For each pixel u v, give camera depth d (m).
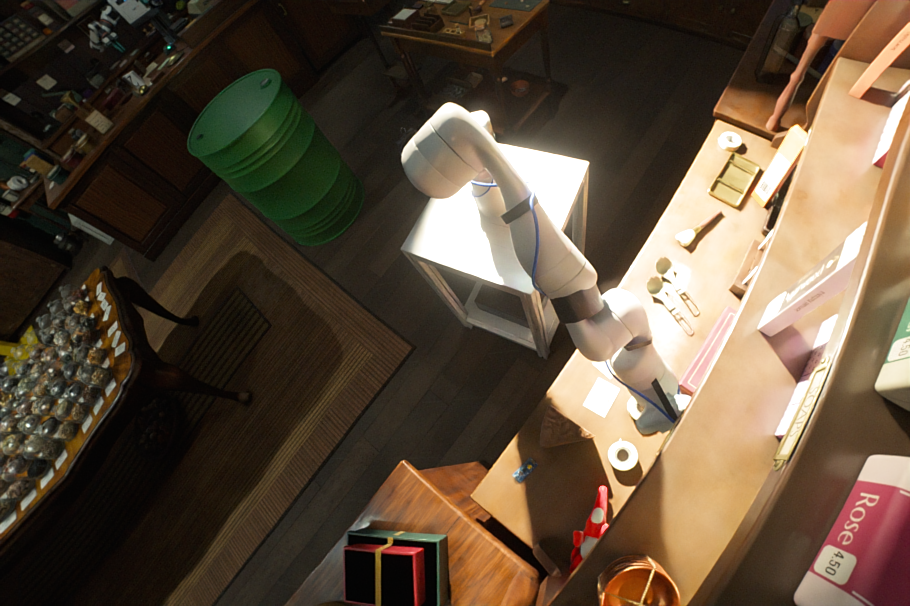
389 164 2.411
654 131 2.003
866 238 0.193
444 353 1.789
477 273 1.018
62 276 3.207
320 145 1.895
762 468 0.386
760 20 1.835
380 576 0.570
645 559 0.349
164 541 1.718
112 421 1.234
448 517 0.689
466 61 1.660
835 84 0.567
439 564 0.604
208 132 1.609
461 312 1.603
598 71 2.307
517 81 2.049
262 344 2.083
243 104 1.617
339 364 1.901
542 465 0.724
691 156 1.878
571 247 0.462
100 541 1.812
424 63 2.810
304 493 1.668
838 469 0.146
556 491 0.696
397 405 1.741
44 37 2.489
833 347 0.174
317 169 1.897
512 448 0.752
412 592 0.549
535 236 0.447
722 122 0.937
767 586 0.135
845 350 0.166
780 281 0.468
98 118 1.990
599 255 1.790
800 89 0.916
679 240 0.825
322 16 2.826
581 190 1.151
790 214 0.500
